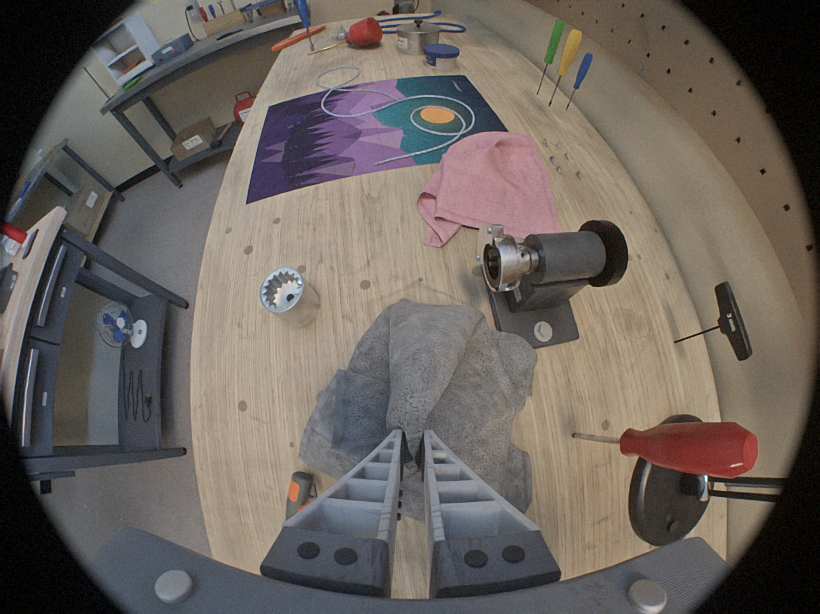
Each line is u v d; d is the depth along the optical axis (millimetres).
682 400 232
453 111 383
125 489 898
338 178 338
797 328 120
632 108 300
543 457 227
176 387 1115
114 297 938
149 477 943
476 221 302
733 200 183
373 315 276
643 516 179
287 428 241
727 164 167
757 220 156
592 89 370
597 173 346
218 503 211
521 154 341
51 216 413
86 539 720
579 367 254
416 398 117
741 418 191
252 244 309
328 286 288
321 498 58
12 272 323
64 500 787
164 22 686
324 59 497
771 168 114
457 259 295
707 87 148
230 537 198
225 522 204
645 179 334
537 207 317
